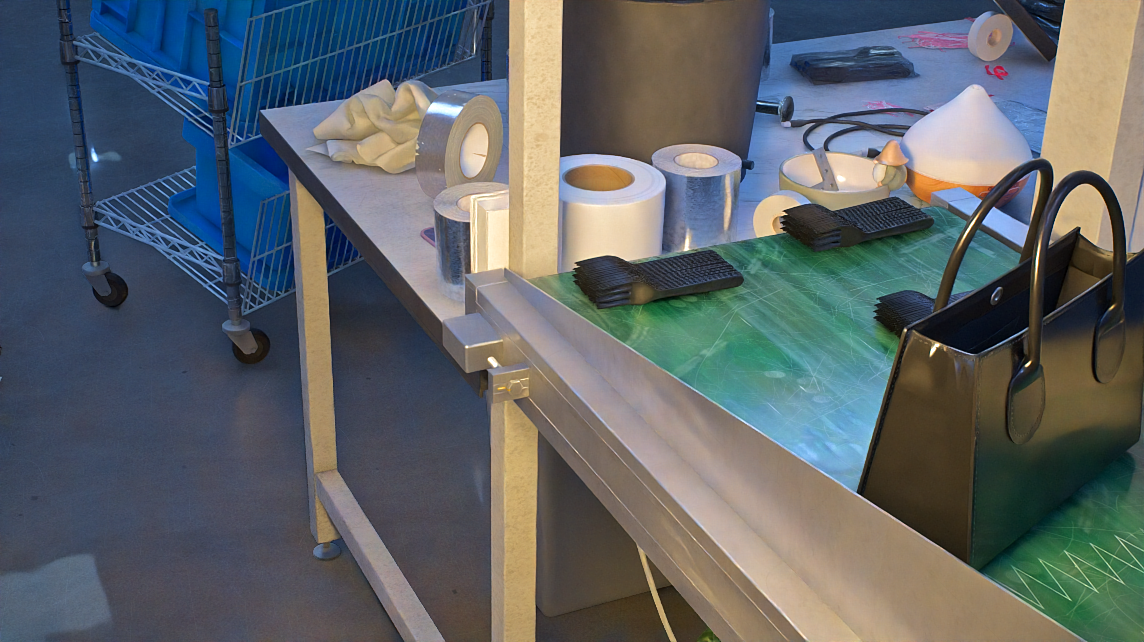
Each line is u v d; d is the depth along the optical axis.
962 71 2.602
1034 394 1.203
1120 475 1.339
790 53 2.665
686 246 1.956
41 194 4.001
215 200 3.376
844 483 1.319
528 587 1.868
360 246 2.026
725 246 1.723
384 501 2.840
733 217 1.965
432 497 2.854
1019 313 1.326
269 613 2.556
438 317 1.807
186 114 3.125
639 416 1.397
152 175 4.123
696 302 1.604
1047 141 1.792
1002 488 1.201
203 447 2.984
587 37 2.019
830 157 2.121
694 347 1.521
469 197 1.854
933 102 2.469
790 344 1.530
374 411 3.111
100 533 2.737
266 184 3.203
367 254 2.005
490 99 2.068
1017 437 1.197
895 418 1.206
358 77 3.317
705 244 1.955
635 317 1.572
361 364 3.274
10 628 2.509
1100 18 1.686
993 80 2.566
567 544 2.493
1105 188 1.212
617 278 1.588
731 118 2.074
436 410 3.119
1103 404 1.298
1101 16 1.684
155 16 3.178
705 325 1.561
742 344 1.528
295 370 3.246
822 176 2.103
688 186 1.922
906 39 2.746
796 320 1.574
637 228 1.848
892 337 1.547
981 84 2.547
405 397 3.161
